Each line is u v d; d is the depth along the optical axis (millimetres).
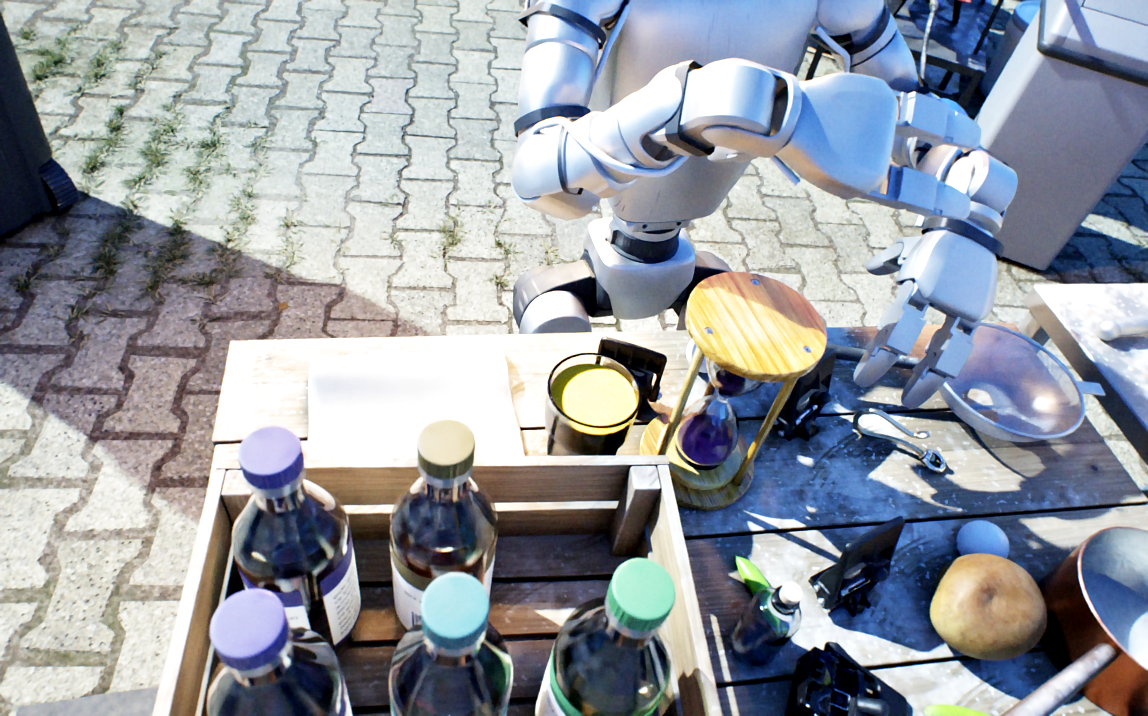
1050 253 2280
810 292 2154
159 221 2031
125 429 1598
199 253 1969
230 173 2199
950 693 635
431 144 2413
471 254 2090
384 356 774
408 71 2692
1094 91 1974
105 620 1342
